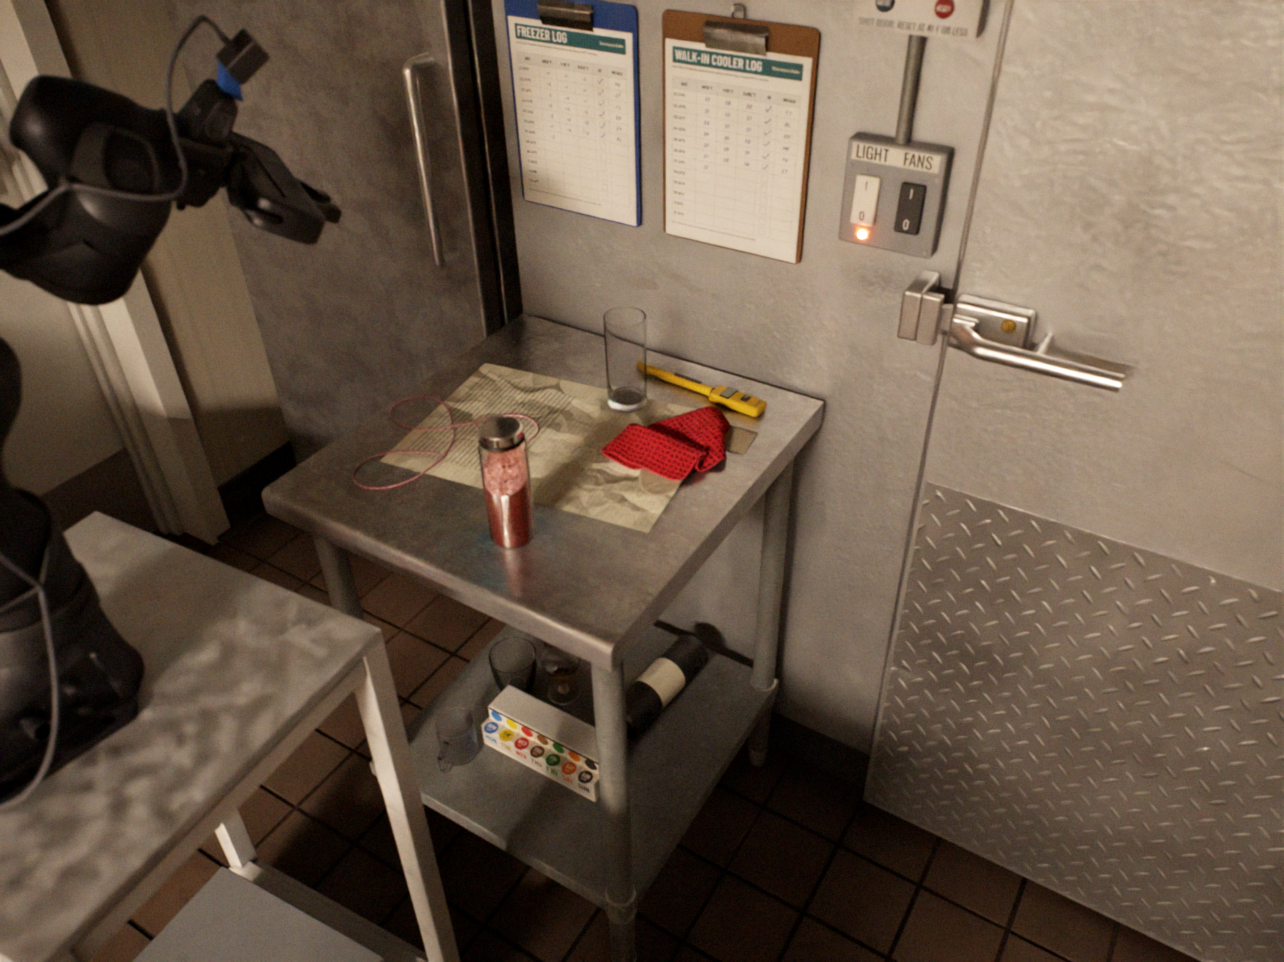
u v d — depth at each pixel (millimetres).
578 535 1318
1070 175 1170
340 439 1504
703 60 1374
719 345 1626
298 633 1139
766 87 1346
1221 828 1545
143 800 969
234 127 2013
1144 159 1122
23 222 941
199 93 1077
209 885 1604
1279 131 1044
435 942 1498
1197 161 1096
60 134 970
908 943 1764
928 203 1290
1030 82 1141
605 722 1314
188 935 1541
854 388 1532
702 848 1915
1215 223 1118
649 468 1419
